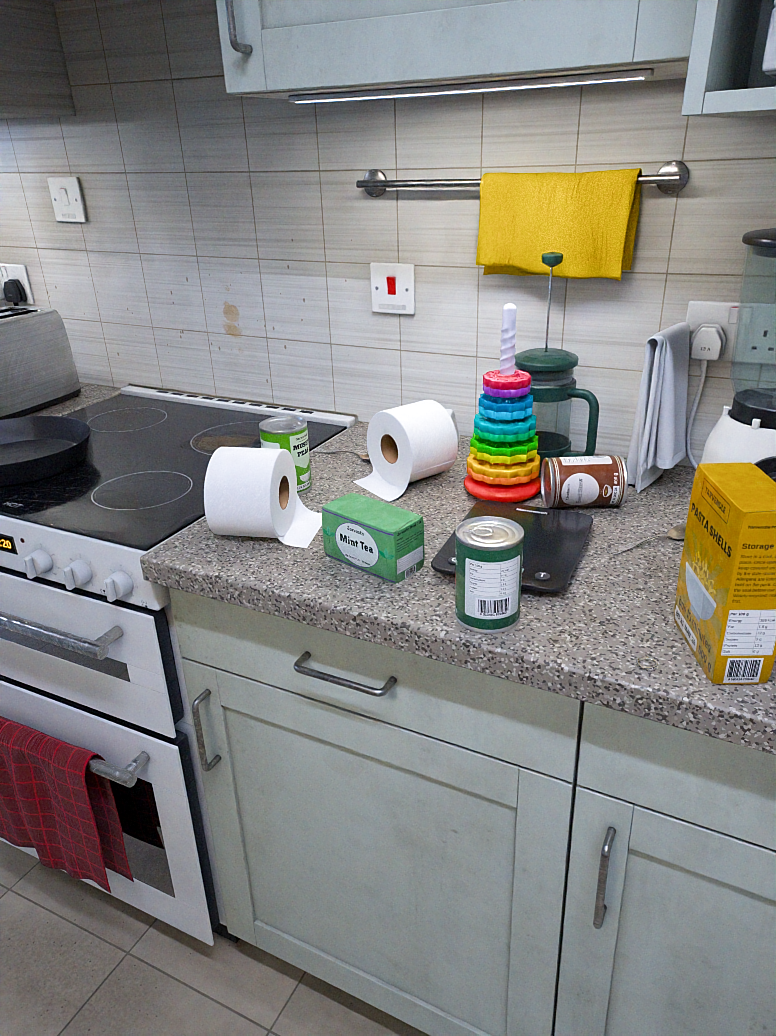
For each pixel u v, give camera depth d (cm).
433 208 128.2
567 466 109.6
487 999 115.0
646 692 75.8
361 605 90.8
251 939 138.6
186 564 101.3
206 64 136.7
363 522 94.4
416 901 113.6
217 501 102.1
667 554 99.8
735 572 70.3
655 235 114.7
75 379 171.7
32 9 142.7
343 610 90.3
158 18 137.4
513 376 109.9
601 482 108.9
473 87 95.1
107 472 131.7
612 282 120.1
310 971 133.7
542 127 115.9
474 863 104.5
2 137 164.6
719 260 112.3
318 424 151.5
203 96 139.4
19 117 157.3
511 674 82.5
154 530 110.8
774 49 71.4
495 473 112.5
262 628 104.0
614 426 129.0
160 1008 140.3
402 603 91.0
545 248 116.8
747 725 72.2
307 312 147.5
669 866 89.3
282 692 107.5
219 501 102.0
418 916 114.8
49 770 126.0
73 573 111.5
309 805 116.3
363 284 139.7
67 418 145.1
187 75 139.2
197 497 121.0
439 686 93.5
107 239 162.8
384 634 88.7
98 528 112.0
